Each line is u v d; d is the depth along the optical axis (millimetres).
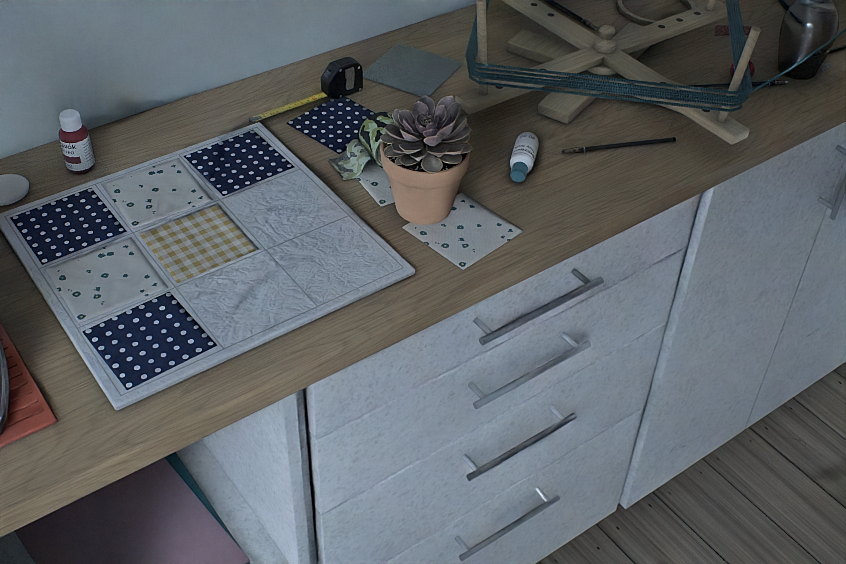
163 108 1430
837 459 2138
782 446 2161
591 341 1490
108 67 1384
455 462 1452
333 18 1567
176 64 1446
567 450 1655
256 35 1500
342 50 1563
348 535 1389
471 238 1236
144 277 1156
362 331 1114
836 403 2255
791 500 2056
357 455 1288
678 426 1883
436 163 1184
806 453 2148
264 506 1382
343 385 1185
